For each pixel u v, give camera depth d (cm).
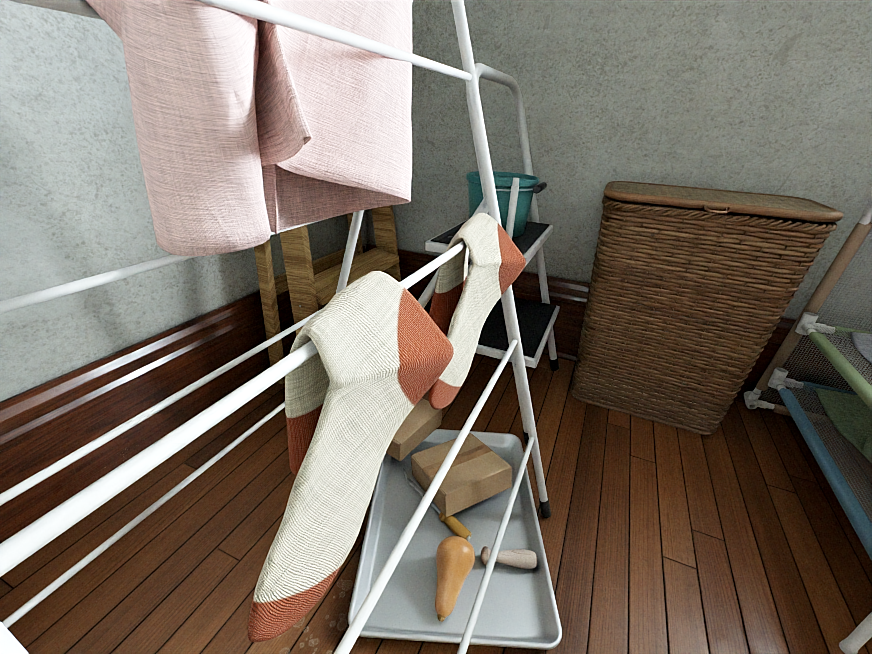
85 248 70.4
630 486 89.4
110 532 74.3
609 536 78.1
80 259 70.1
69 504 14.9
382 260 124.6
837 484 72.4
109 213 72.6
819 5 84.1
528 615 64.8
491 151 122.0
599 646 61.5
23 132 60.0
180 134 24.9
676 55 96.3
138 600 64.3
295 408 30.1
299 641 60.3
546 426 105.8
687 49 95.1
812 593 70.1
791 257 81.1
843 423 86.9
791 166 96.0
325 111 34.9
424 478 82.7
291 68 32.8
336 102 35.2
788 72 89.9
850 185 93.2
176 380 90.1
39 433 68.6
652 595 68.6
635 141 106.4
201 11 21.3
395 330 30.2
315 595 30.4
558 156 115.2
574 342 133.7
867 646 63.2
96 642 59.1
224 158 26.3
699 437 104.7
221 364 100.6
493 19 108.3
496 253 52.2
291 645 59.8
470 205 95.9
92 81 66.1
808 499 88.3
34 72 59.6
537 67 108.6
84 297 71.9
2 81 56.8
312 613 63.8
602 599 67.6
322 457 26.8
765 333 89.2
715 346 94.4
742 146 98.1
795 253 80.5
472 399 114.7
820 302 94.3
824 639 63.8
